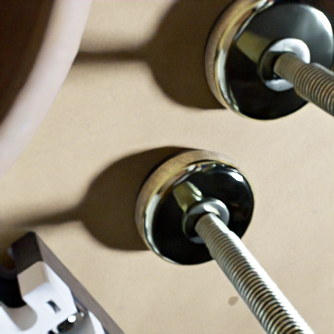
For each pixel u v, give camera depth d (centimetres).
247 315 25.5
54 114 18.6
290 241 24.5
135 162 20.4
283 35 18.1
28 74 7.7
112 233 21.3
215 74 18.3
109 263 21.9
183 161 19.7
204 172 19.5
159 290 23.3
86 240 21.1
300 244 24.7
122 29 18.2
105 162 20.0
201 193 19.7
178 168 19.5
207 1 18.7
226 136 21.1
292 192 23.3
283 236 24.2
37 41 7.6
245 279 17.0
